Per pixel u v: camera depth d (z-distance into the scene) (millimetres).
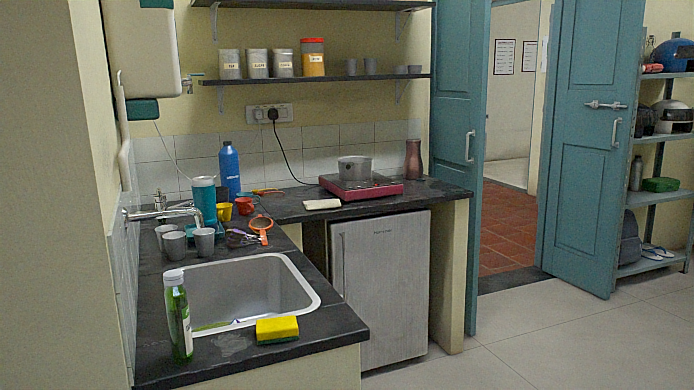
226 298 1487
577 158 3007
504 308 2888
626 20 2605
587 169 2950
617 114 2720
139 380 913
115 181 1126
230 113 2221
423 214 2181
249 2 1972
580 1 2859
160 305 1208
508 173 6496
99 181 821
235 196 2161
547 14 4875
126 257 1071
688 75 2878
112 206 987
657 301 2925
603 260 2921
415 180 2478
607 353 2414
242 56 2186
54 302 796
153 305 1208
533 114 5210
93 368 844
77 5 817
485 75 2251
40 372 812
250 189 2326
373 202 2090
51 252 778
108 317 834
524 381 2217
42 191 754
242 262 1488
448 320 2403
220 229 1765
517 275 3337
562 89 3043
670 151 3447
